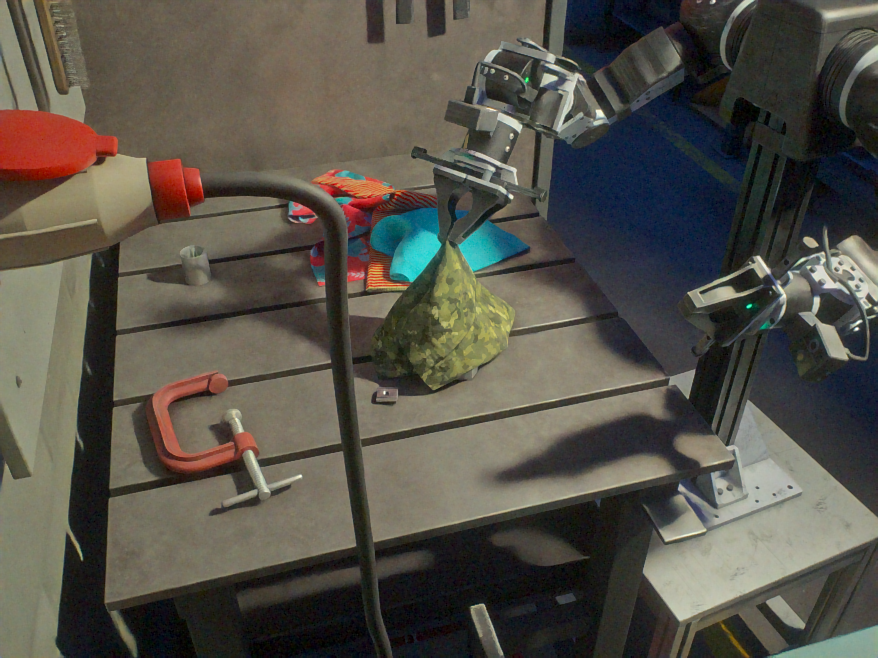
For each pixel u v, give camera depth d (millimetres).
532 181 1676
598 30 4603
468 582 1108
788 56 916
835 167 2925
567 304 1115
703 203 3124
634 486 862
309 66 1412
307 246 1237
